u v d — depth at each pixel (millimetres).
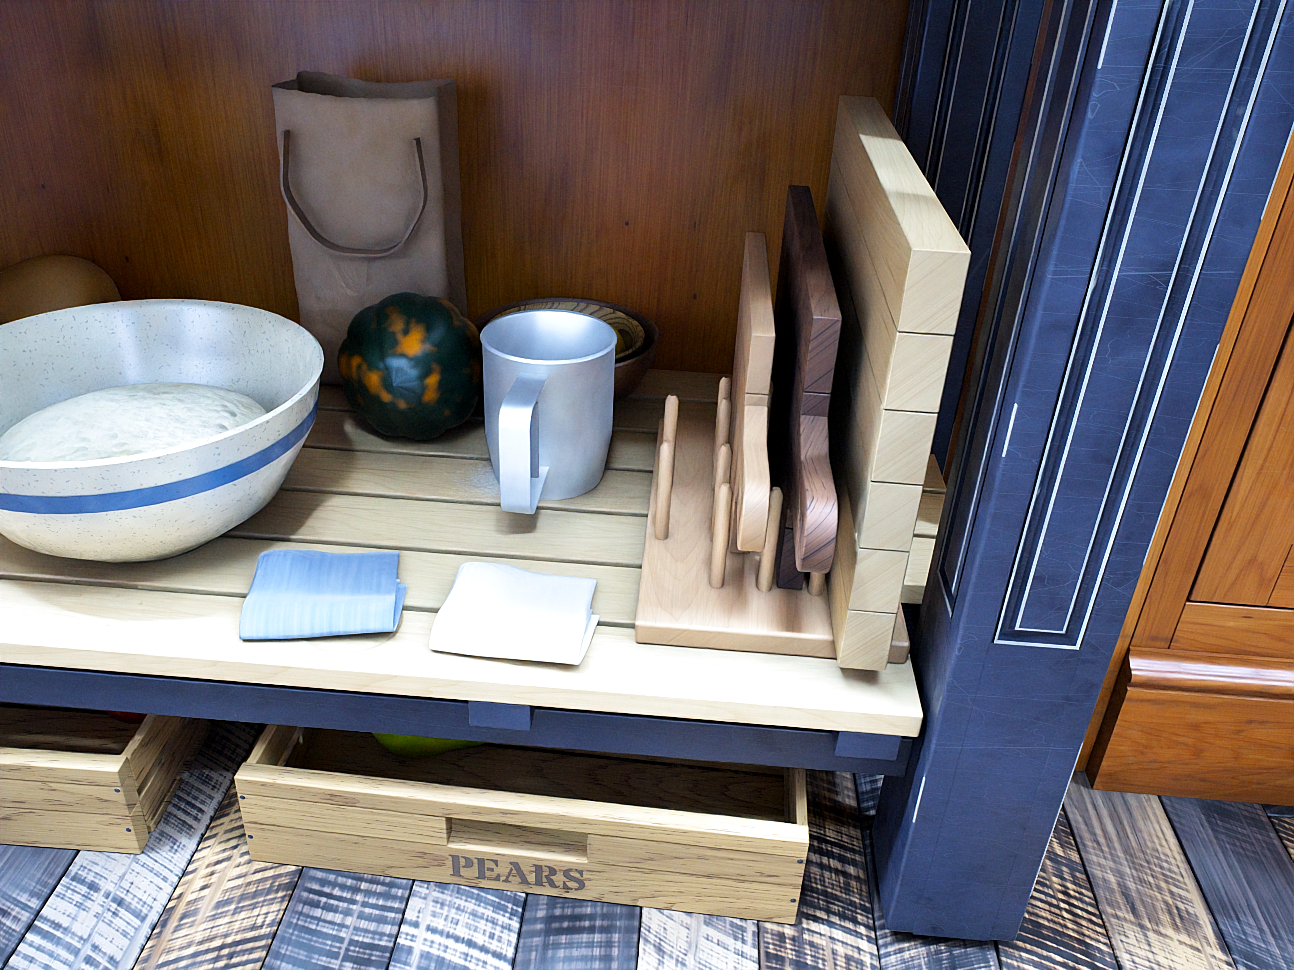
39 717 898
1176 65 457
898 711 666
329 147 906
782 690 678
